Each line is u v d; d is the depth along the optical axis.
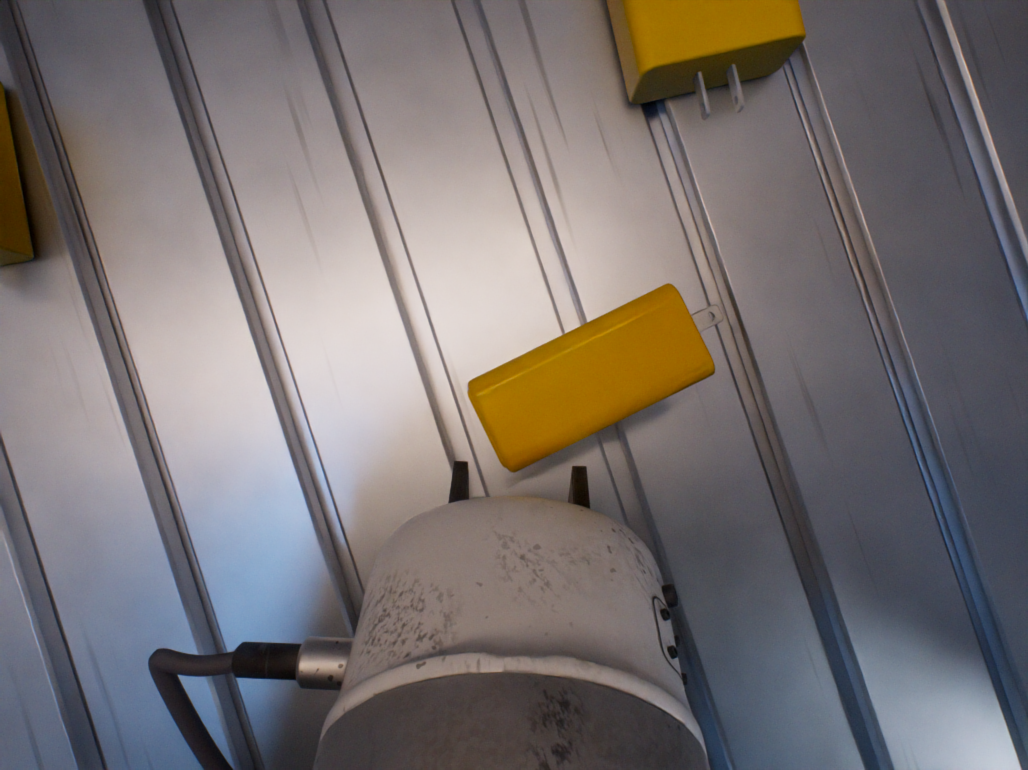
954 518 0.262
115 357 0.264
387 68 0.260
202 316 0.259
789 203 0.260
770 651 0.257
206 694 0.256
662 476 0.258
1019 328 0.259
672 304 0.199
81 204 0.261
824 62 0.261
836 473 0.258
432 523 0.159
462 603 0.137
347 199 0.260
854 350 0.259
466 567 0.144
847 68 0.261
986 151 0.262
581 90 0.260
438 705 0.108
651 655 0.136
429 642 0.131
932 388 0.258
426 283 0.259
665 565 0.258
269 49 0.261
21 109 0.260
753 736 0.256
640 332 0.199
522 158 0.272
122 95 0.260
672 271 0.259
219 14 0.261
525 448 0.198
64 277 0.259
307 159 0.260
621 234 0.259
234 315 0.259
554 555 0.147
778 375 0.259
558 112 0.260
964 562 0.265
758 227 0.259
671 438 0.258
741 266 0.259
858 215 0.261
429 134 0.260
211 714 0.256
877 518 0.258
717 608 0.257
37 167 0.260
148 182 0.260
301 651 0.148
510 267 0.259
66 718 0.257
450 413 0.270
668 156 0.272
